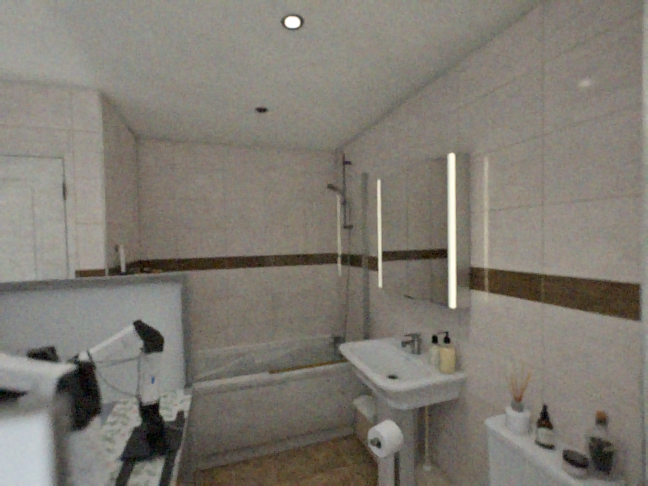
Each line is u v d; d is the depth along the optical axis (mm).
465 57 1423
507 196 1241
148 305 1580
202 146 2597
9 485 290
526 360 1184
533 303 1152
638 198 858
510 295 1241
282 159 2810
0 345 1406
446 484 1566
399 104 1924
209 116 2051
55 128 1624
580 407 1011
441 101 1582
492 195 1308
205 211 2615
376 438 1279
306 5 1091
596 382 967
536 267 1137
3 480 289
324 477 1968
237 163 2688
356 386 2352
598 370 961
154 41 1271
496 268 1299
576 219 1007
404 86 1694
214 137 2471
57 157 1629
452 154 1387
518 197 1196
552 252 1082
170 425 1186
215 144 2628
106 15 1120
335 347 2628
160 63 1428
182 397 1548
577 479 890
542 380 1129
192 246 2589
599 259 950
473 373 1432
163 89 1674
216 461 2076
